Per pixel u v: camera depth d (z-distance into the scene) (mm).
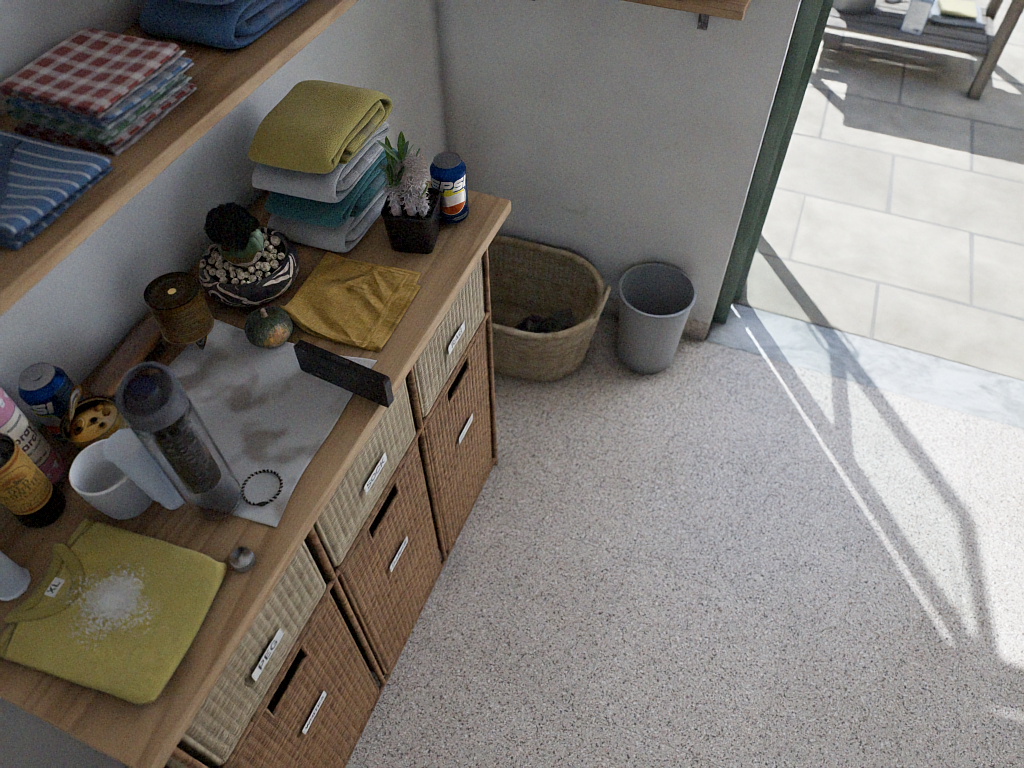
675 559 1894
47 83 828
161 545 946
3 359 997
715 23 1628
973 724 1632
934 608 1801
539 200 2192
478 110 2038
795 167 2926
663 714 1660
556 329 2245
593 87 1856
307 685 1256
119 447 876
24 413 1054
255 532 971
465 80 1982
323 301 1229
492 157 2140
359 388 1093
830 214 2742
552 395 2228
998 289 2491
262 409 1096
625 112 1874
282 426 1076
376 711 1672
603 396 2224
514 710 1670
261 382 1128
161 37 1007
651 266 2174
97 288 1115
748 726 1641
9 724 1190
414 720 1659
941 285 2504
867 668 1715
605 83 1836
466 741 1630
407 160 1209
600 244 2228
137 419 791
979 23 3224
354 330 1187
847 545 1911
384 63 1704
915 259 2586
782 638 1763
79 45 881
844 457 2078
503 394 2233
